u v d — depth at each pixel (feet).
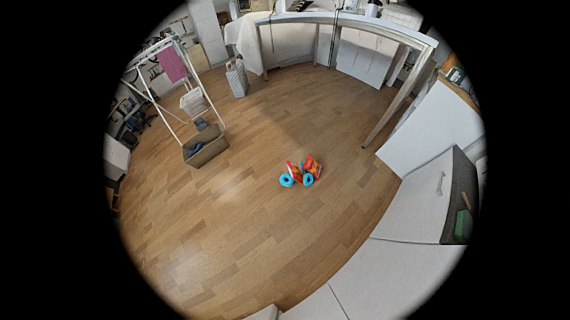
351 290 0.934
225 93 5.041
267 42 4.473
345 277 1.246
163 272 1.384
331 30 4.458
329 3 4.163
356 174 2.774
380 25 1.016
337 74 5.885
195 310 1.074
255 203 2.479
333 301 0.929
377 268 0.972
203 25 4.757
